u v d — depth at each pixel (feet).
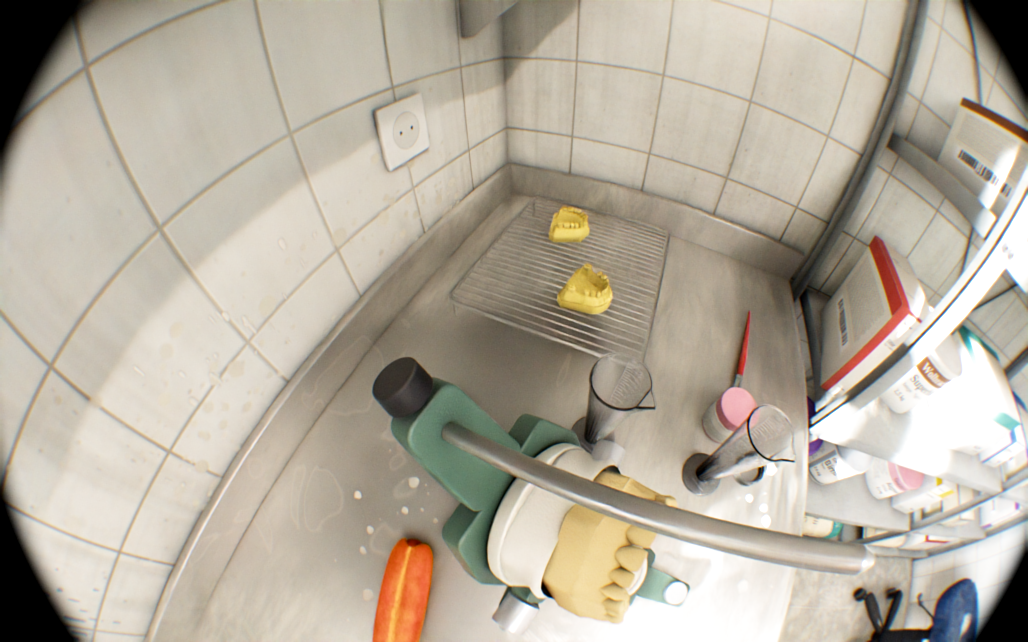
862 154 0.937
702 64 1.136
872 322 0.899
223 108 0.480
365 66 0.837
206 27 0.297
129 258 0.376
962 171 0.375
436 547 0.890
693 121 1.395
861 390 0.848
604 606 0.273
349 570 0.802
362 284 1.301
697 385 1.264
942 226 0.761
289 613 0.643
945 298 0.444
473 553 0.327
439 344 1.423
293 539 0.839
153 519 0.444
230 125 0.526
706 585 0.751
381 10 0.741
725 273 1.721
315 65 0.668
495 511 0.353
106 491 0.292
